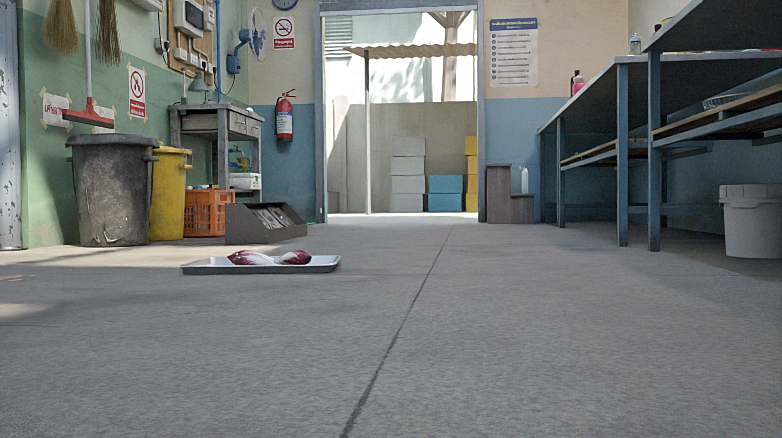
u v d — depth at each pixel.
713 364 0.833
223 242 3.431
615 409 0.660
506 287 1.576
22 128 3.069
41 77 3.179
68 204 3.387
